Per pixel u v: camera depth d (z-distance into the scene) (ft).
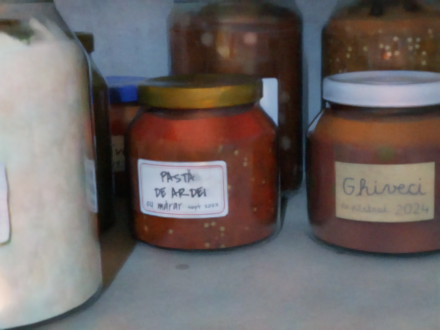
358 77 1.358
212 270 1.213
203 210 1.252
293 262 1.239
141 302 1.096
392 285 1.134
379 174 1.202
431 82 1.221
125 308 1.076
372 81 1.300
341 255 1.266
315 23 1.812
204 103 1.243
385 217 1.215
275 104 1.541
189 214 1.254
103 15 1.872
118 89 1.603
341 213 1.248
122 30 1.875
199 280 1.173
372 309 1.052
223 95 1.248
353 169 1.218
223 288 1.139
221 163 1.238
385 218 1.215
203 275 1.193
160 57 1.873
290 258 1.258
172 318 1.039
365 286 1.133
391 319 1.019
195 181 1.241
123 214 1.534
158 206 1.271
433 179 1.205
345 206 1.241
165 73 1.880
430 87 1.205
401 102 1.202
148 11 1.853
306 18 1.813
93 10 1.874
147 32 1.864
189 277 1.186
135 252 1.307
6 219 0.956
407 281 1.148
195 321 1.028
